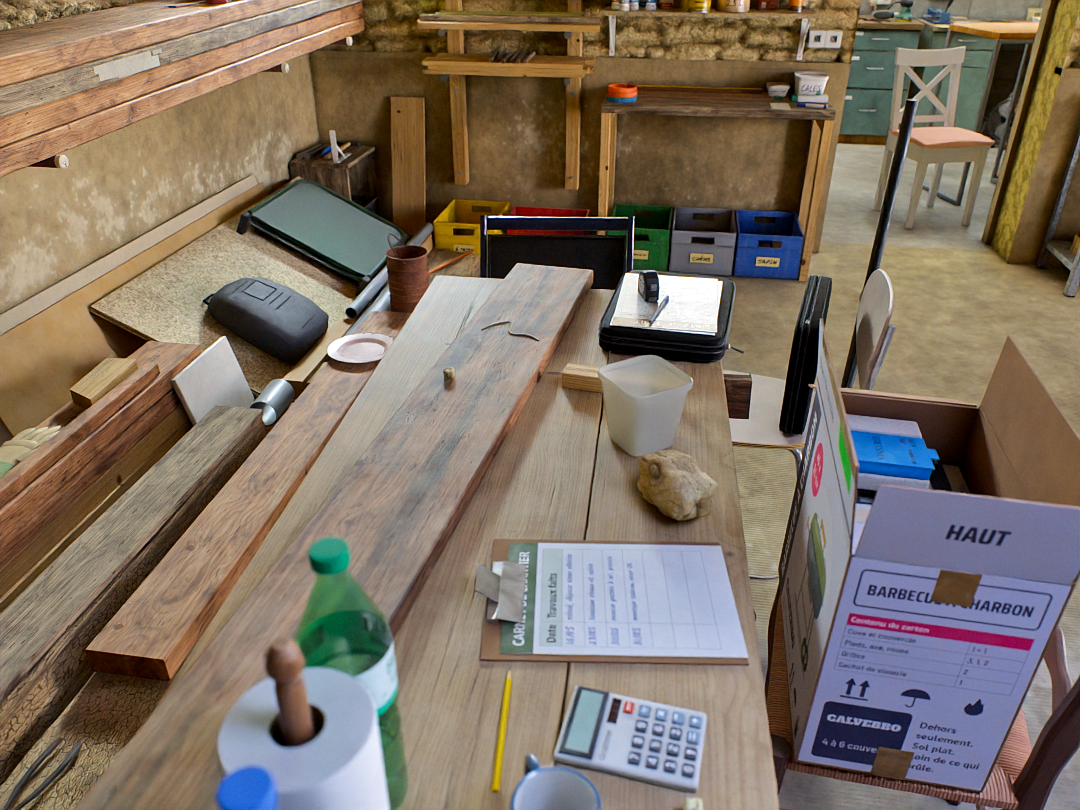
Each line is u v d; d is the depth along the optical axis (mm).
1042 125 4094
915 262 4413
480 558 1180
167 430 2531
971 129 6595
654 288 1805
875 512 1000
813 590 1254
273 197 3773
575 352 1745
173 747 864
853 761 1229
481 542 1211
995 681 1111
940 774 1210
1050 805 1698
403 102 4463
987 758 1179
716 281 1931
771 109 3804
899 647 1112
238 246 3523
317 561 697
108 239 3004
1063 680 1192
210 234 3494
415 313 1918
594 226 2278
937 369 3356
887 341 1841
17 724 1605
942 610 1070
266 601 1051
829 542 1180
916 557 1035
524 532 1230
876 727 1188
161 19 2645
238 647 984
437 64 4102
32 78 2150
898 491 972
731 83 4185
